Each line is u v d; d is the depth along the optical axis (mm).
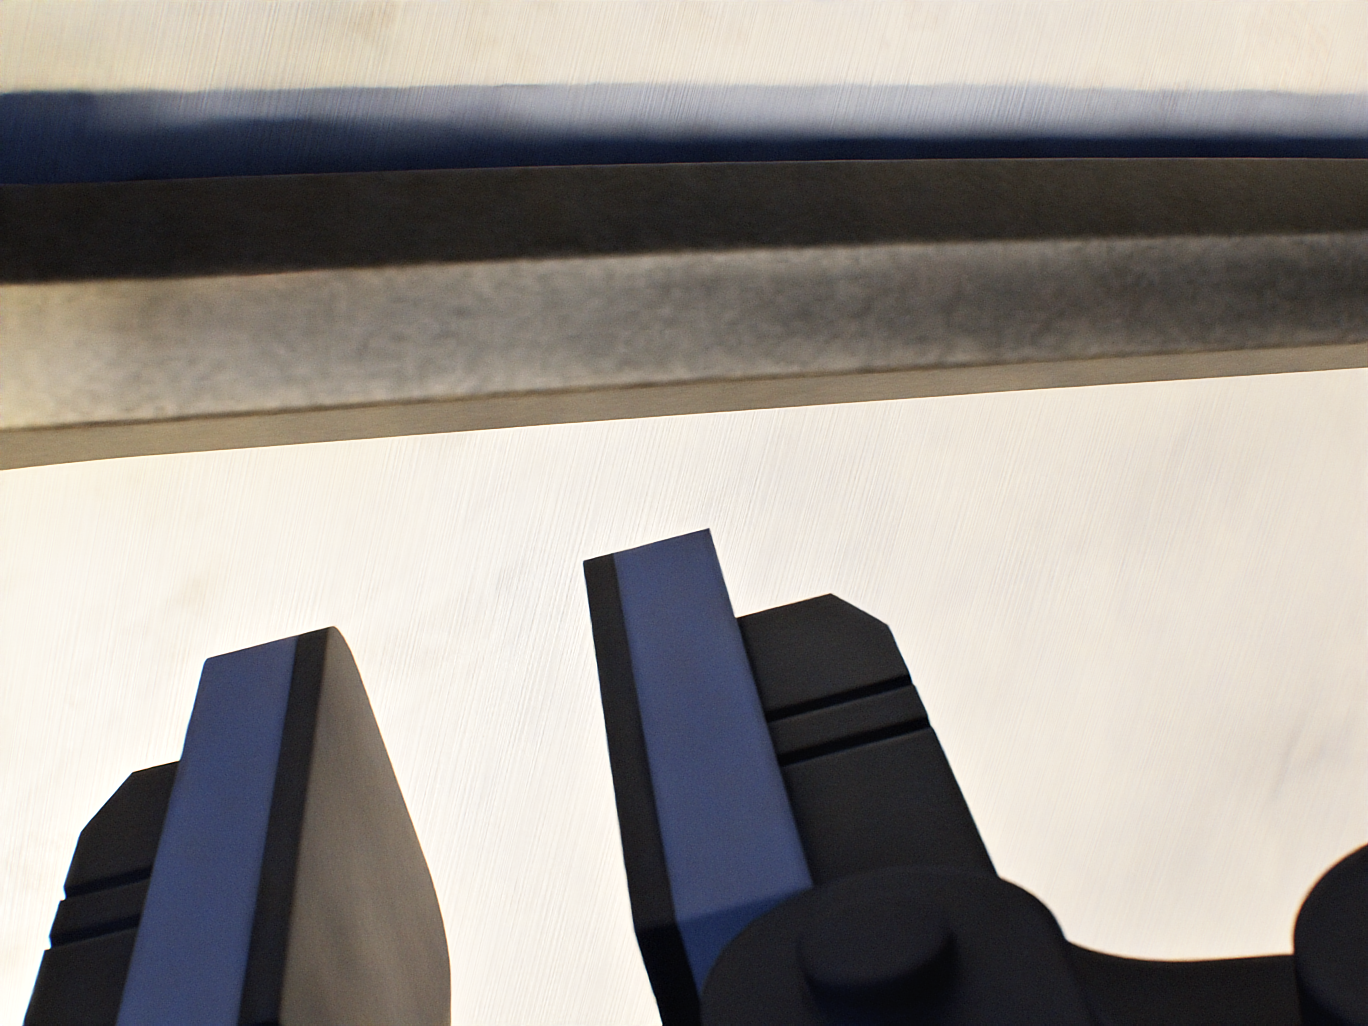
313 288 172
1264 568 254
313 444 200
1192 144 230
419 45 191
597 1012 234
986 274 198
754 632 101
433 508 207
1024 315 201
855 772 87
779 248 188
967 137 218
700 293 186
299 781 89
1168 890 264
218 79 185
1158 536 245
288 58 187
